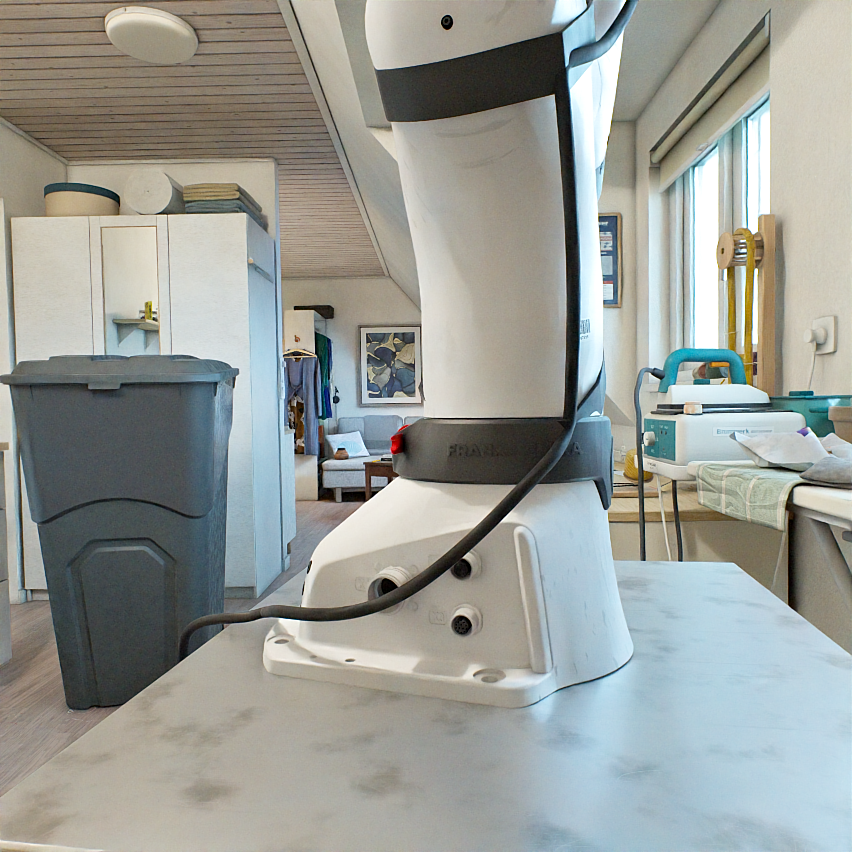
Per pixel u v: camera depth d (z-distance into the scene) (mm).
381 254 6499
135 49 2631
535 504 351
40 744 1999
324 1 2091
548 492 356
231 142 3704
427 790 254
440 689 333
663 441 1397
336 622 377
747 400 1384
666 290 2764
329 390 7327
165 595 2200
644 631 425
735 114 2021
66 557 2126
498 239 343
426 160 336
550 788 254
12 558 3434
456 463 361
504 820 235
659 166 2731
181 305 3399
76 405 2038
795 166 1636
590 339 369
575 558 358
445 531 356
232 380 2581
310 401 6862
